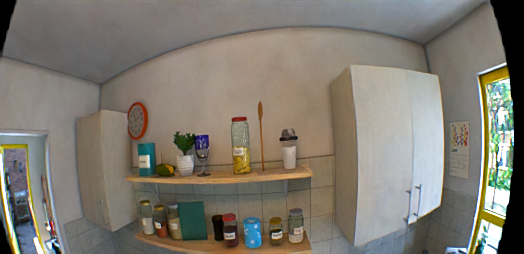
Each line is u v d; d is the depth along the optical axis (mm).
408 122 643
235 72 1077
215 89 1091
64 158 767
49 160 585
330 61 1007
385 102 664
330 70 1007
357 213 678
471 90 375
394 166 654
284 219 1027
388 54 948
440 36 628
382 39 953
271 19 945
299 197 1018
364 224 672
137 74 1176
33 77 362
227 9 823
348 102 751
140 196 1155
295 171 837
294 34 1035
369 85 675
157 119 1143
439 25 545
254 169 1037
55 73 626
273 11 871
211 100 1094
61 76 705
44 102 527
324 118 1012
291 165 894
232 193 1066
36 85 411
